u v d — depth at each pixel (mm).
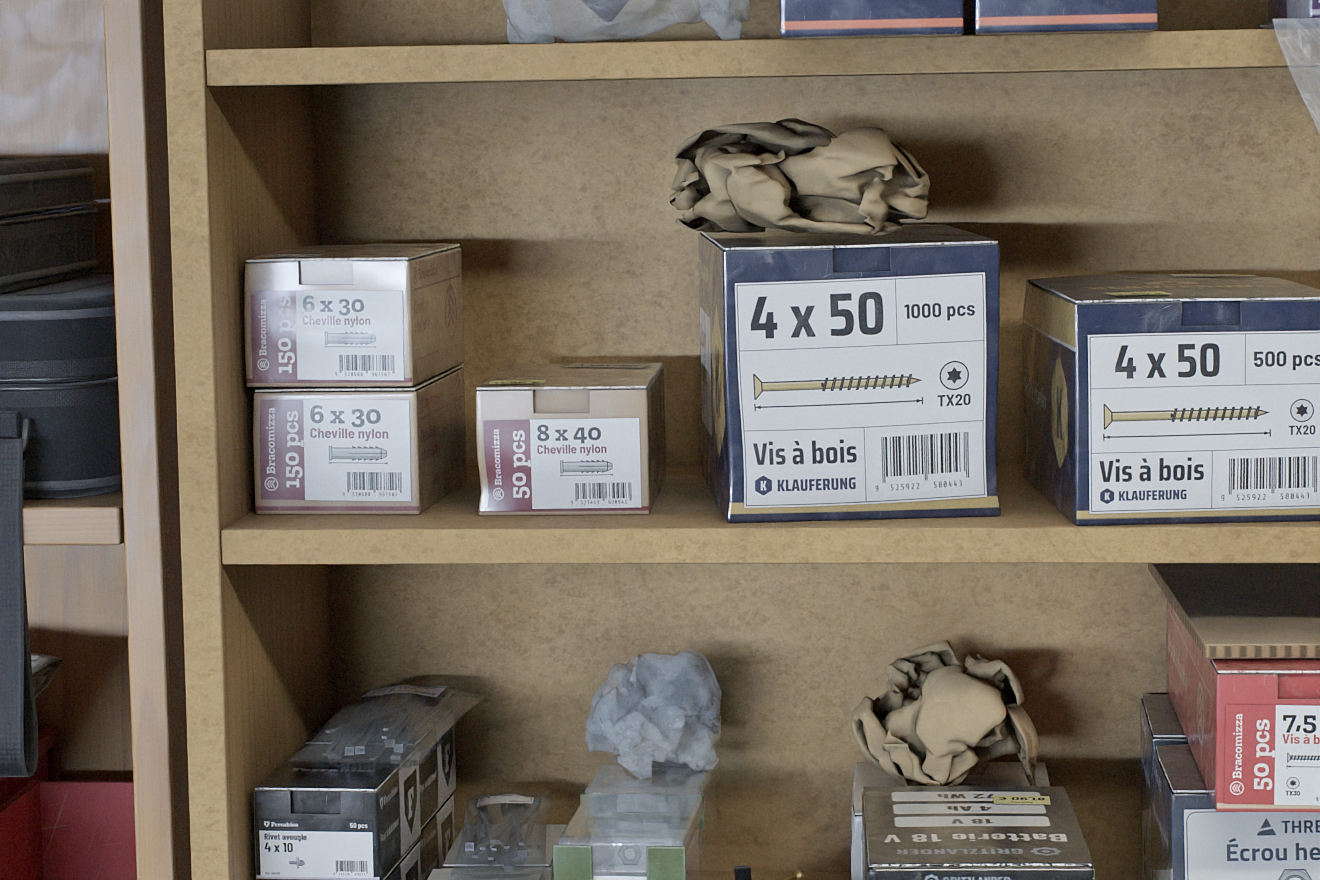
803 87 1514
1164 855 1344
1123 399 1301
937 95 1507
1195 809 1317
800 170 1339
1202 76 1493
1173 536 1300
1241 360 1301
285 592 1470
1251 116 1493
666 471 1518
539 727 1567
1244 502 1307
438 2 1527
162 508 1455
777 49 1296
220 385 1345
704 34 1516
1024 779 1493
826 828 1558
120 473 1505
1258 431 1304
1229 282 1391
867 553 1314
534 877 1407
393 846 1408
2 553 1460
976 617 1537
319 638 1546
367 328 1369
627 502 1364
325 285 1370
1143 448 1302
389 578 1566
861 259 1327
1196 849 1318
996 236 1513
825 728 1551
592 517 1360
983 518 1336
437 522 1353
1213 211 1500
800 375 1328
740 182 1340
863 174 1334
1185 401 1302
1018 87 1503
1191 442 1302
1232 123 1494
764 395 1328
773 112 1517
